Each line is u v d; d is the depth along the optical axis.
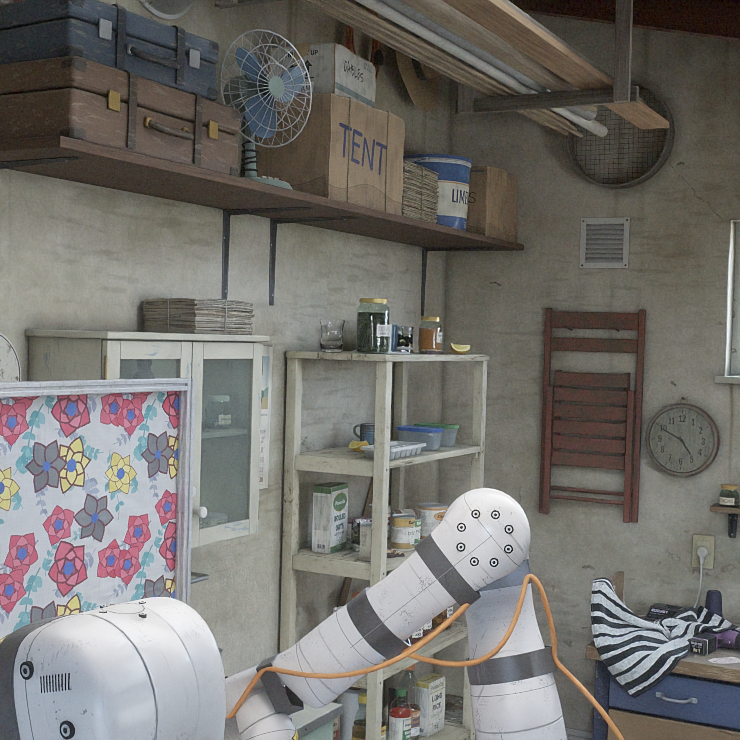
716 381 3.998
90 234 2.747
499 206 4.174
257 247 3.370
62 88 2.263
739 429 3.991
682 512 4.091
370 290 3.990
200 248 3.129
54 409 1.686
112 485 1.796
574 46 4.260
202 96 2.621
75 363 2.513
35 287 2.596
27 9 2.338
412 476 4.341
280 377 3.508
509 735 1.128
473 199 4.104
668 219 4.101
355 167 3.233
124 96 2.365
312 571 3.490
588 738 4.275
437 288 4.467
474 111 3.427
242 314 2.928
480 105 3.418
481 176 4.084
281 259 3.486
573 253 4.274
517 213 4.379
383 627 1.142
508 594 1.194
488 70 3.082
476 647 1.184
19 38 2.354
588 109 3.543
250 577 3.408
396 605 1.139
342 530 3.631
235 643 3.353
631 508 4.181
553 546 4.328
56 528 1.699
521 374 4.381
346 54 3.235
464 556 1.127
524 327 4.372
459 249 4.279
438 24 2.665
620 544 4.203
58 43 2.292
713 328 4.030
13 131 2.308
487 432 4.452
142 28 2.439
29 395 1.619
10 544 1.625
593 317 4.223
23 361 2.573
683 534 4.091
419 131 4.274
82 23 2.301
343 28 3.754
